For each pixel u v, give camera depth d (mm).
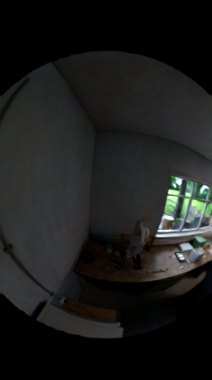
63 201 505
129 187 964
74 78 134
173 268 551
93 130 794
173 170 820
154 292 642
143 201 967
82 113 473
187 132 435
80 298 603
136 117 532
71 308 248
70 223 614
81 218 838
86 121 581
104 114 550
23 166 199
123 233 1096
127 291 788
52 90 131
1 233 99
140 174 913
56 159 379
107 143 901
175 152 766
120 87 229
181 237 938
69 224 598
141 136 813
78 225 771
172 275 460
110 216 1075
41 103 140
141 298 591
